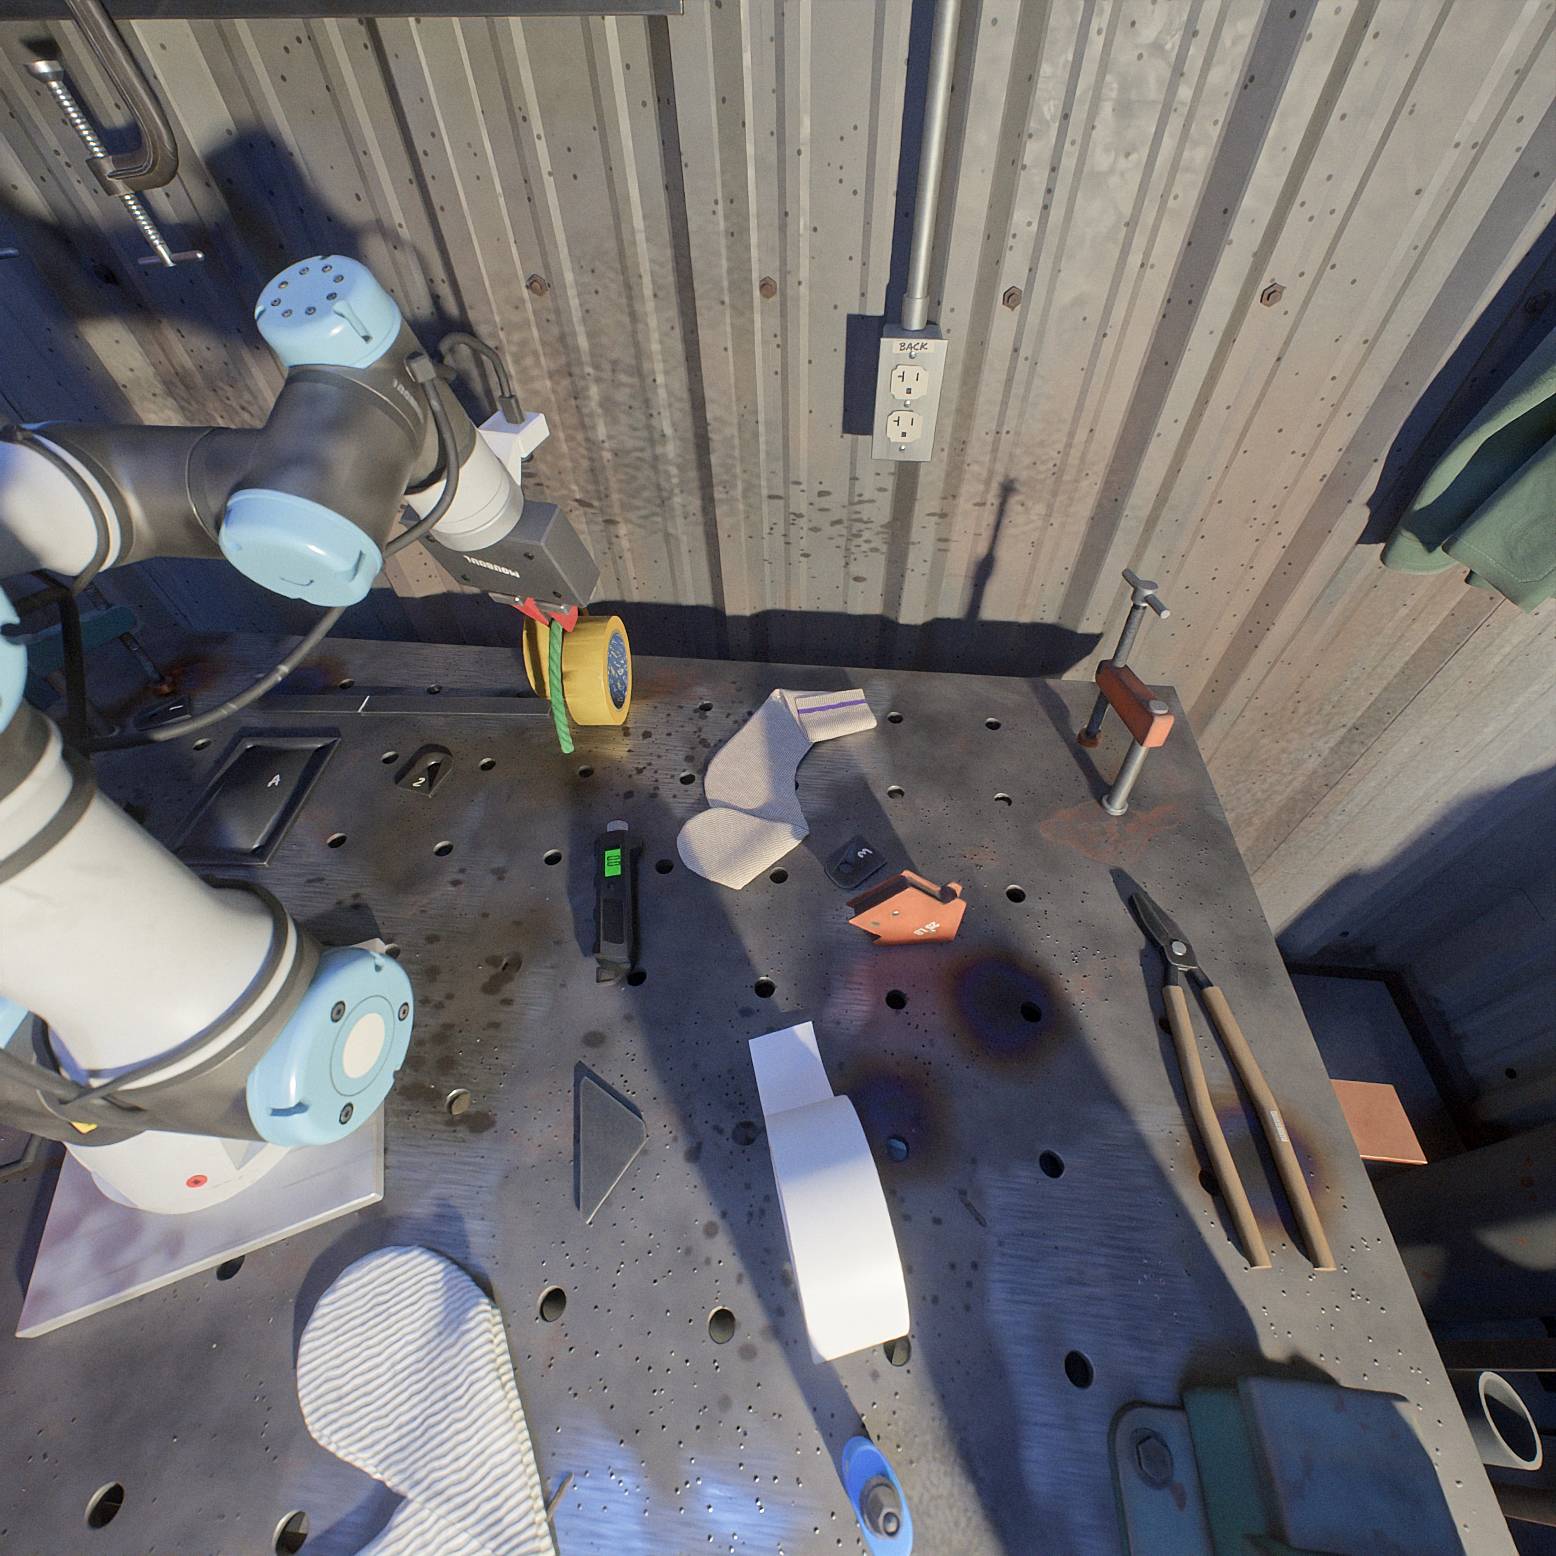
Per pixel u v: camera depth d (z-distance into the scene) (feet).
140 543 1.103
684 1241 1.393
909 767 2.224
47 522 0.976
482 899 1.916
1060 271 2.043
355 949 1.150
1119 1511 1.130
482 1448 1.153
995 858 1.992
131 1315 1.322
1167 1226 1.403
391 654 2.619
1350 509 2.394
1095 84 1.741
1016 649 3.085
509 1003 1.717
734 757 2.240
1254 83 1.697
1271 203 1.815
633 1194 1.448
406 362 1.178
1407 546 2.278
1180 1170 1.469
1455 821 3.549
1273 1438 0.984
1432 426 2.178
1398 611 2.771
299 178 2.046
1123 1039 1.651
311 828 2.082
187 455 1.052
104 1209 1.395
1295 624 2.757
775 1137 1.210
